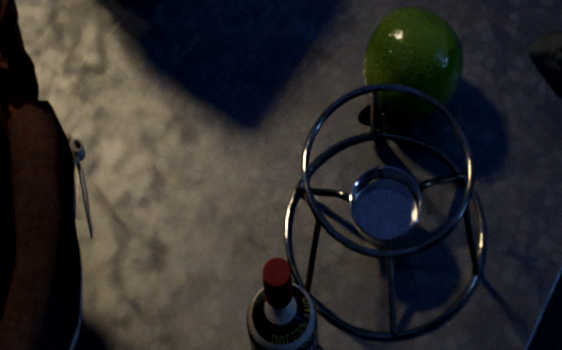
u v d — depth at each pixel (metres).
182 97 0.791
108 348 0.721
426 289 0.728
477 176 0.757
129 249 0.747
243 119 0.782
